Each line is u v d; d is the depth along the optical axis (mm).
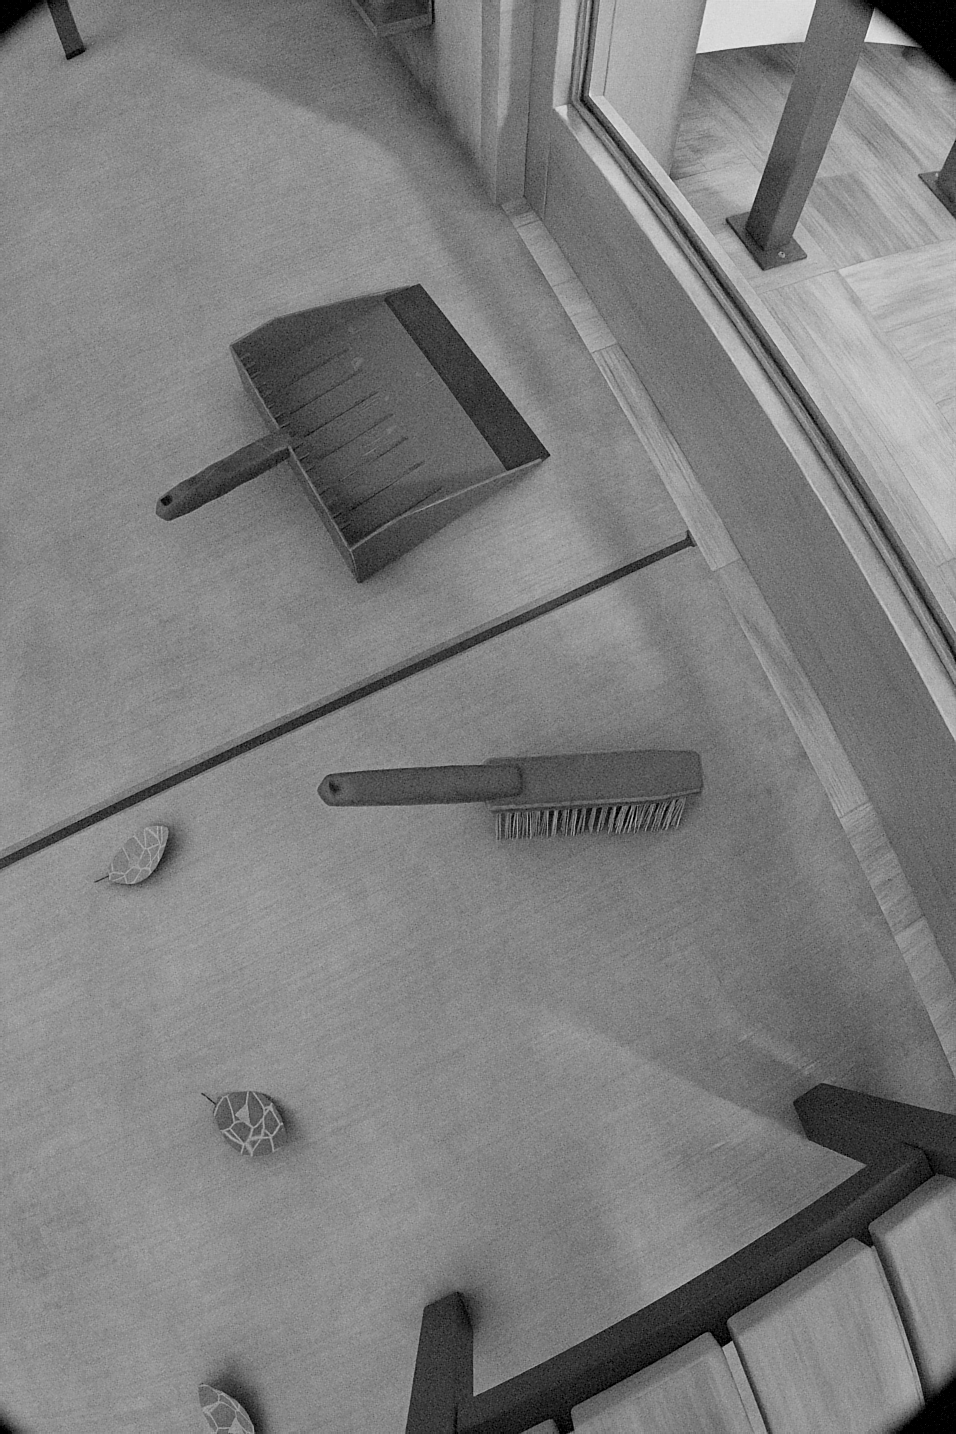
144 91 821
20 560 605
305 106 788
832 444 471
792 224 665
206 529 606
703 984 485
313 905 509
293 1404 412
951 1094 454
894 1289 283
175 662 570
